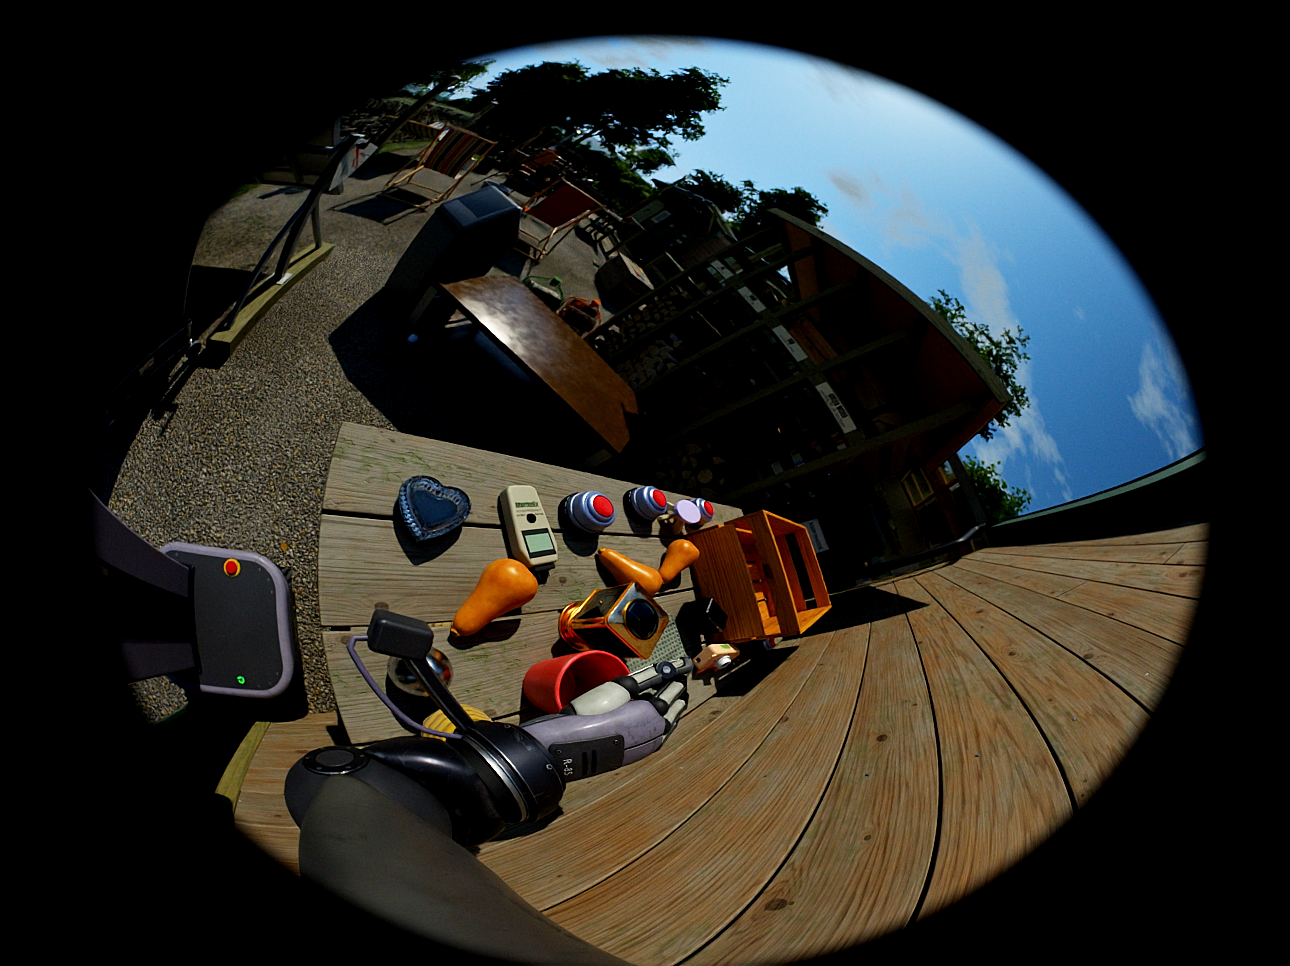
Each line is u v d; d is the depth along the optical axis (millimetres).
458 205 761
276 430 640
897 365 1430
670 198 7255
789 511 1669
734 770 286
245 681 254
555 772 100
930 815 85
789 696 499
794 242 1517
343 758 53
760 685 609
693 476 1718
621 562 512
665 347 1985
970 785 92
